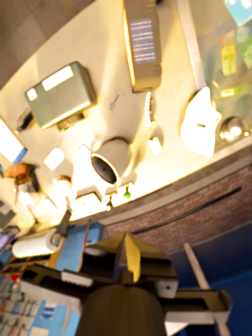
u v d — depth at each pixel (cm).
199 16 30.0
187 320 5.4
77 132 31.2
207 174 146.5
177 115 29.2
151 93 26.8
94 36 20.8
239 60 50.5
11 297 120.1
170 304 6.2
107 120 30.0
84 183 39.2
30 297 111.1
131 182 37.2
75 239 173.2
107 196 39.5
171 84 25.6
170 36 20.7
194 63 23.1
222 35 45.8
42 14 70.2
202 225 204.7
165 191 158.1
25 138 31.4
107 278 6.5
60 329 77.1
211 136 29.3
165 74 24.6
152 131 31.4
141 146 33.4
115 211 175.3
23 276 6.3
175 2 17.7
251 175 149.3
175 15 18.8
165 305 6.1
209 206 178.1
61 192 41.3
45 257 164.1
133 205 169.3
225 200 173.4
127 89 26.4
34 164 35.7
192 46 21.4
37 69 23.2
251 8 15.3
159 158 35.1
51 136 31.5
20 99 26.2
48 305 97.9
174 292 6.1
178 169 36.9
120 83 25.7
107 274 7.1
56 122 24.5
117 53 22.6
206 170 143.4
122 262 278.1
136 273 7.7
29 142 32.0
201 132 30.4
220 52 49.5
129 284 5.3
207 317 5.4
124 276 5.8
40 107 21.9
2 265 193.7
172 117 29.5
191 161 35.6
